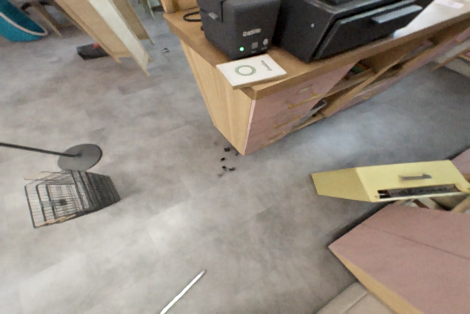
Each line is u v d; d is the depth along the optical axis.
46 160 1.172
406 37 0.407
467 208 0.703
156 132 1.291
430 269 0.506
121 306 0.809
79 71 1.624
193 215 1.007
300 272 0.878
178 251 0.919
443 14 0.437
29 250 0.916
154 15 2.153
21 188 1.077
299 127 1.199
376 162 1.184
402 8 0.289
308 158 1.195
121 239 0.944
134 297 0.825
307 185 1.101
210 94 0.651
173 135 1.279
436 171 0.691
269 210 1.024
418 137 1.287
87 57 1.728
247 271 0.878
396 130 1.317
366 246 0.725
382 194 0.653
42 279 0.856
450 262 0.497
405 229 0.710
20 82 1.544
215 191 1.077
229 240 0.946
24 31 1.754
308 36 0.288
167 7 0.413
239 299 0.824
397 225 0.756
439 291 0.442
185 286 0.847
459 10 0.448
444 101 1.470
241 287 0.847
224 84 0.444
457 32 0.745
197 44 0.368
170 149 1.221
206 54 0.366
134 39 1.405
